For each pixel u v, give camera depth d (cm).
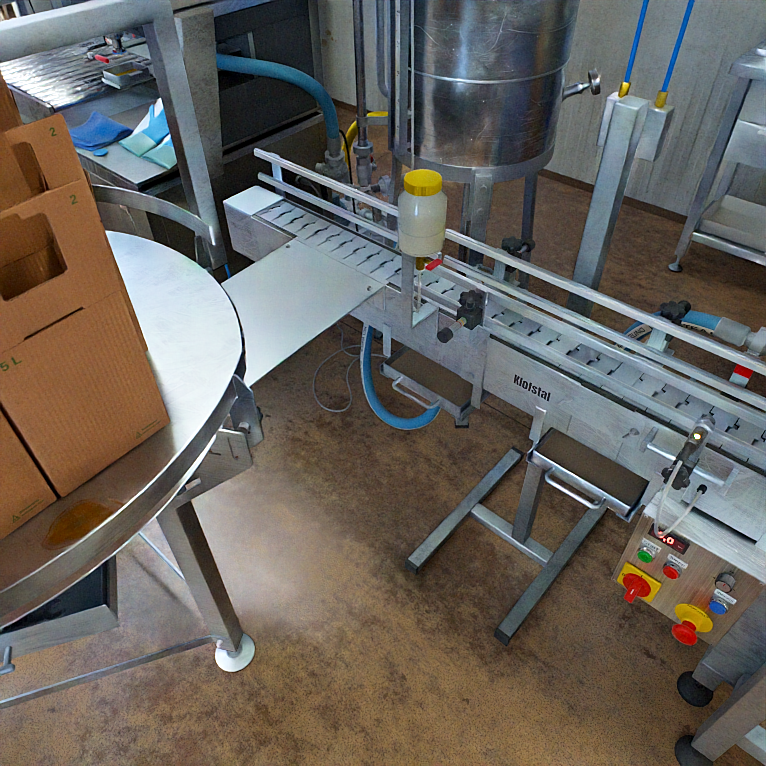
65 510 85.7
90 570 79.2
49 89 194.2
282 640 163.1
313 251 130.2
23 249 83.6
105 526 73.5
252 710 151.1
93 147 179.1
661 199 306.4
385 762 142.7
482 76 144.9
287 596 171.8
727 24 250.4
